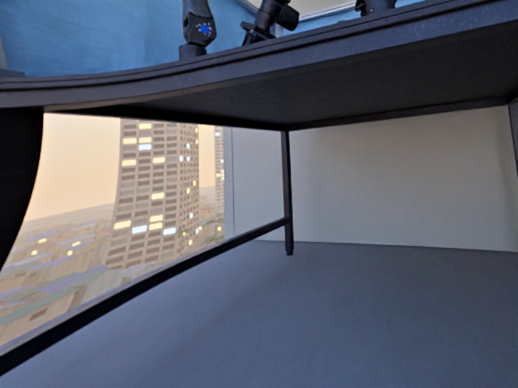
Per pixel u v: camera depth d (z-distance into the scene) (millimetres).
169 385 891
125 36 1058
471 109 1435
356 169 1821
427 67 779
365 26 515
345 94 1028
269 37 947
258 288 1291
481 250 1527
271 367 833
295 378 786
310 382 768
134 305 1383
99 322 1343
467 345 841
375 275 1312
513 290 1112
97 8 1025
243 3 1573
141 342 1108
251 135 2162
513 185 1486
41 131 836
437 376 752
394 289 1166
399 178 1711
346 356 825
